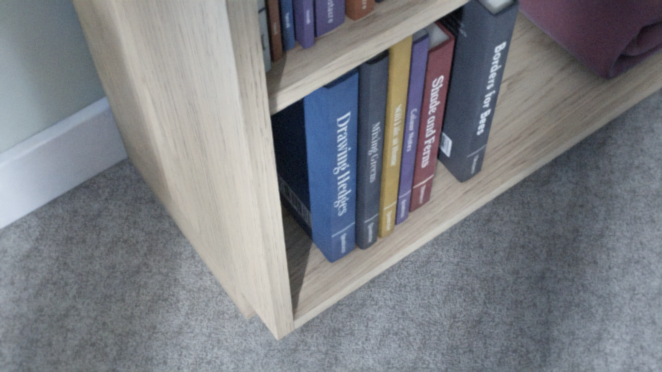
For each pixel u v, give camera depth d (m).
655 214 0.991
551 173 1.018
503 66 0.777
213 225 0.816
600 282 0.953
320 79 0.599
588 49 0.945
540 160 0.925
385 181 0.795
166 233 0.987
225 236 0.796
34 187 0.974
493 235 0.981
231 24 0.486
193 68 0.590
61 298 0.951
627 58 0.968
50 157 0.954
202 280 0.959
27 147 0.929
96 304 0.947
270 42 0.579
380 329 0.930
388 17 0.611
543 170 1.020
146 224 0.992
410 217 0.893
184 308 0.944
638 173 1.017
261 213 0.655
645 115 1.055
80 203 1.006
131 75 0.769
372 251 0.875
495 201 1.002
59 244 0.982
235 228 0.743
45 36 0.853
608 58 0.935
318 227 0.839
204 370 0.911
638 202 0.999
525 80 0.972
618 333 0.925
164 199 0.969
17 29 0.827
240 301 0.907
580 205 0.998
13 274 0.965
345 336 0.927
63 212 1.001
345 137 0.707
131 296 0.951
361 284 0.874
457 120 0.846
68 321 0.938
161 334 0.930
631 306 0.939
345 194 0.778
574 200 1.001
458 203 0.900
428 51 0.695
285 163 0.820
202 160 0.712
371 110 0.688
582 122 0.945
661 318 0.932
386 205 0.831
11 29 0.823
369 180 0.773
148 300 0.949
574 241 0.976
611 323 0.930
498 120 0.947
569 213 0.993
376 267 0.867
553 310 0.938
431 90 0.736
